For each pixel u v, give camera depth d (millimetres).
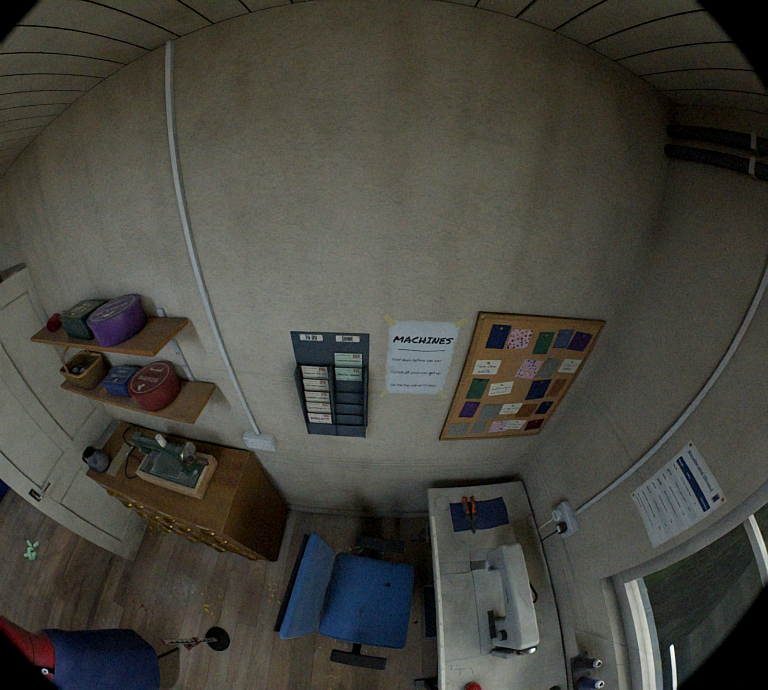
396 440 1053
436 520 1029
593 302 641
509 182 489
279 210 555
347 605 879
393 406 924
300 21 300
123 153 433
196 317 738
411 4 273
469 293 658
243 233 587
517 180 484
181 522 898
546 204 505
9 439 469
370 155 482
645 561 341
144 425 1198
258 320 735
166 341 632
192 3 181
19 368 596
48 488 629
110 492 886
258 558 1252
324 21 303
